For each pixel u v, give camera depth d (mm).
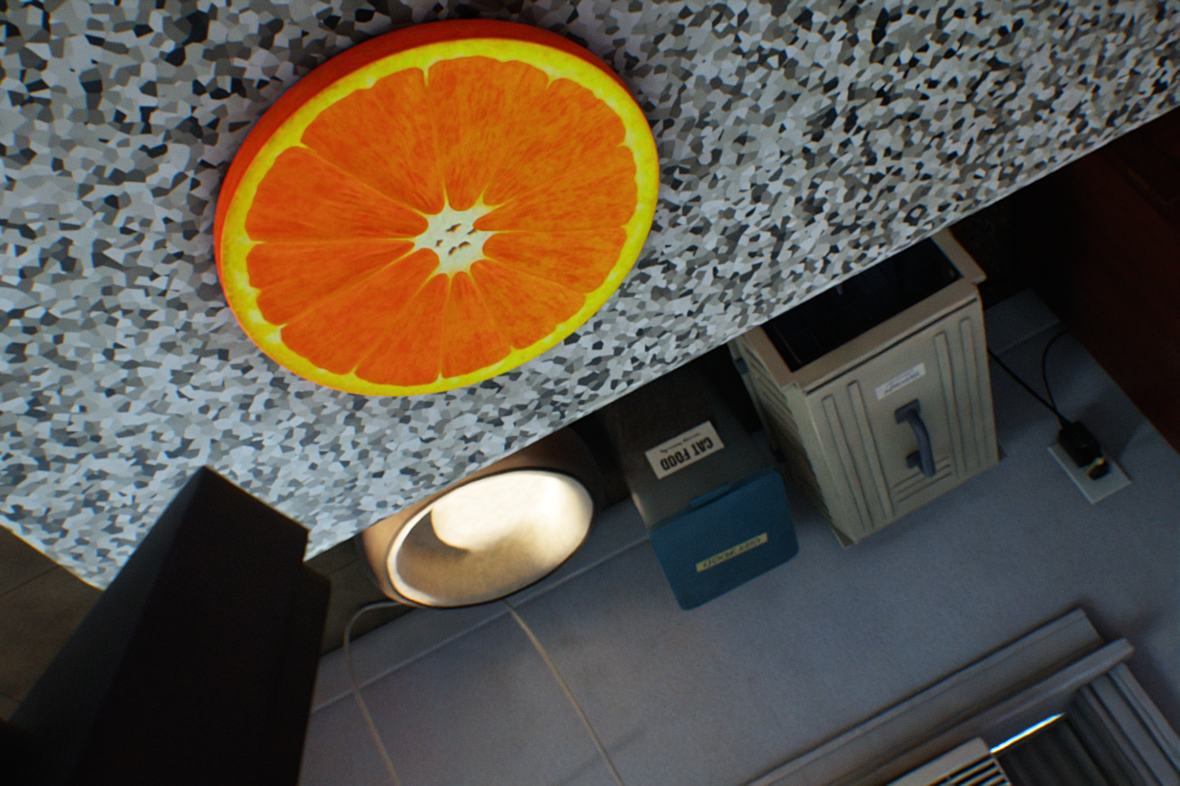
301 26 170
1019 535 1793
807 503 1918
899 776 1609
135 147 174
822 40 210
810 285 260
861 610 1795
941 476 1756
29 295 185
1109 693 1621
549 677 1871
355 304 204
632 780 1746
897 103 229
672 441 1664
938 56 224
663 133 212
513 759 1812
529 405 252
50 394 200
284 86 176
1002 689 1662
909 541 1835
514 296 218
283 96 176
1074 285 1758
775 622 1821
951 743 1610
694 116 212
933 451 1690
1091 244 1641
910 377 1522
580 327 240
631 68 199
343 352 211
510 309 220
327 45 174
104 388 204
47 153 169
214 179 183
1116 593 1706
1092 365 1916
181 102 171
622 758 1768
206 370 210
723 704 1773
